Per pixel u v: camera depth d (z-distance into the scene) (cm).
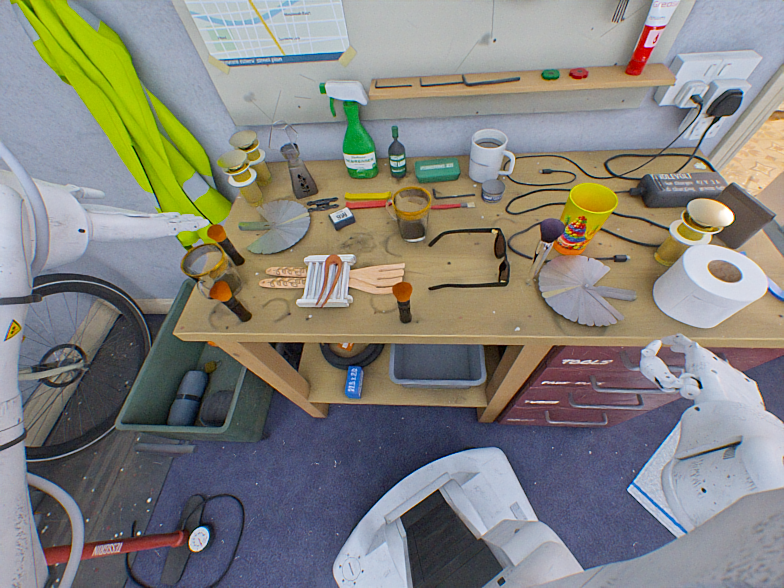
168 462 132.5
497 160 75.8
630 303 60.2
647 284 62.1
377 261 69.7
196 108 80.8
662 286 58.1
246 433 108.2
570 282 61.9
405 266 68.5
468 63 67.2
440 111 75.7
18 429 23.1
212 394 121.6
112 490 128.3
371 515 90.8
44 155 94.3
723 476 27.5
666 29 61.1
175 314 122.2
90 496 127.6
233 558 113.9
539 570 22.6
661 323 57.6
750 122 76.3
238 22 62.9
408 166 86.8
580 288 60.8
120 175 99.1
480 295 63.3
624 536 110.2
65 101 80.7
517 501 86.3
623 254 64.9
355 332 60.8
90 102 68.7
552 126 80.7
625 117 78.1
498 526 39.0
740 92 64.7
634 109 76.5
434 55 66.3
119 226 35.6
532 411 107.1
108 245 128.2
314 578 109.8
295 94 73.9
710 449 31.0
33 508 71.9
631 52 64.4
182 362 125.7
